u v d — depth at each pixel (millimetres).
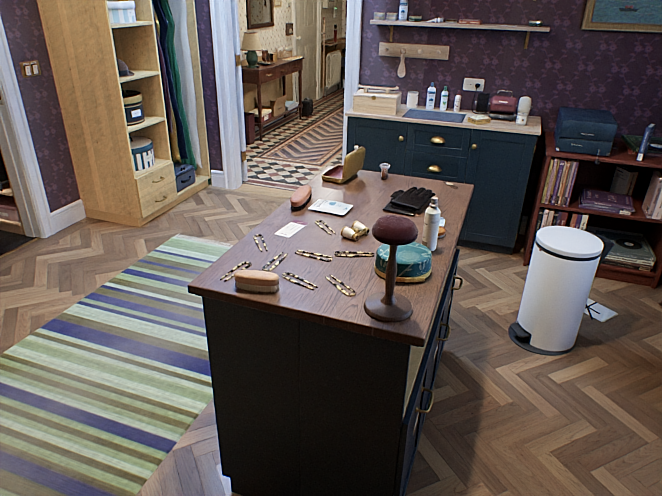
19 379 2398
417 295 1456
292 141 6098
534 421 2231
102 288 3118
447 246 1734
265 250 1684
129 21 3464
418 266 1499
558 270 2445
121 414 2217
